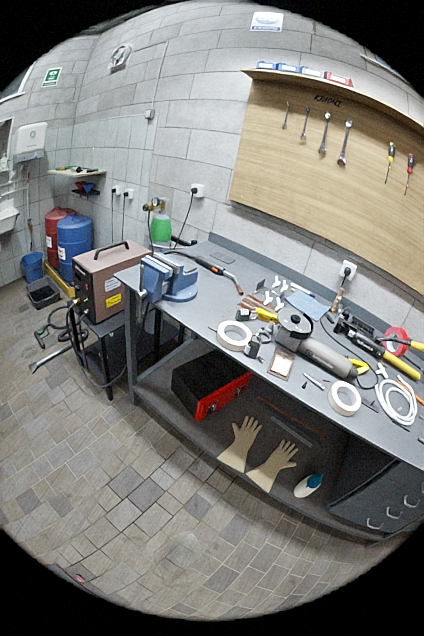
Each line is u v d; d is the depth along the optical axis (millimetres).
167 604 502
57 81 1390
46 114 1599
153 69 1209
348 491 776
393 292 969
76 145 2045
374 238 921
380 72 488
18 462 935
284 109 914
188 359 1666
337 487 921
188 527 960
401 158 683
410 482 521
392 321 1012
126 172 1740
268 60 828
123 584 568
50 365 1582
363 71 564
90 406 1427
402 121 569
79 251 2121
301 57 721
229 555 843
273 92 896
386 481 597
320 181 979
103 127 1714
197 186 1378
